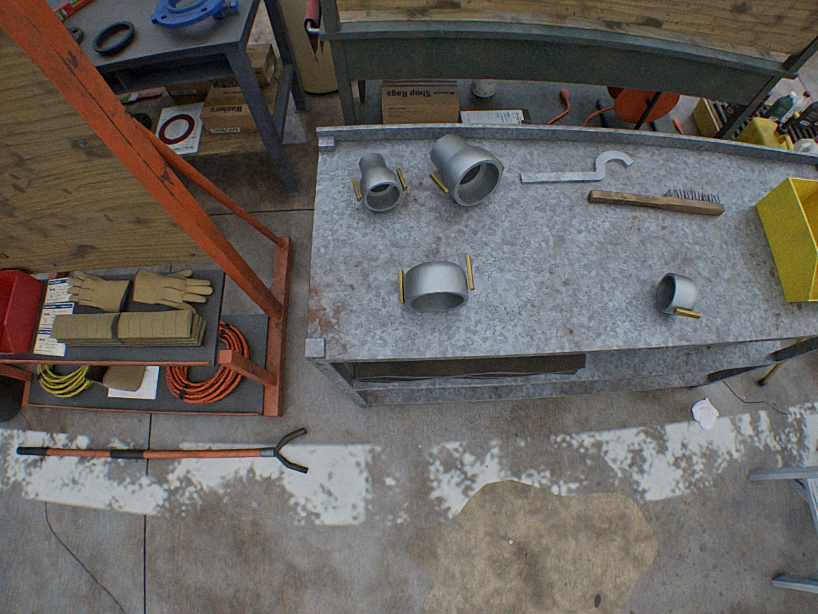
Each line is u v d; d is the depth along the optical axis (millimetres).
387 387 1136
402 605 1388
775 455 1546
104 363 1128
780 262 835
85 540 1416
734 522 1461
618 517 1486
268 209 1906
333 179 902
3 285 1167
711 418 1595
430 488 1529
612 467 1551
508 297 818
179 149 1637
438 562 1440
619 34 1123
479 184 875
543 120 1832
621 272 838
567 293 821
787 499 1480
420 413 1620
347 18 1115
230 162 1995
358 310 806
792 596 1348
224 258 1157
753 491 1499
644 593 1385
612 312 809
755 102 1311
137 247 1086
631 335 794
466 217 874
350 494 1518
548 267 839
